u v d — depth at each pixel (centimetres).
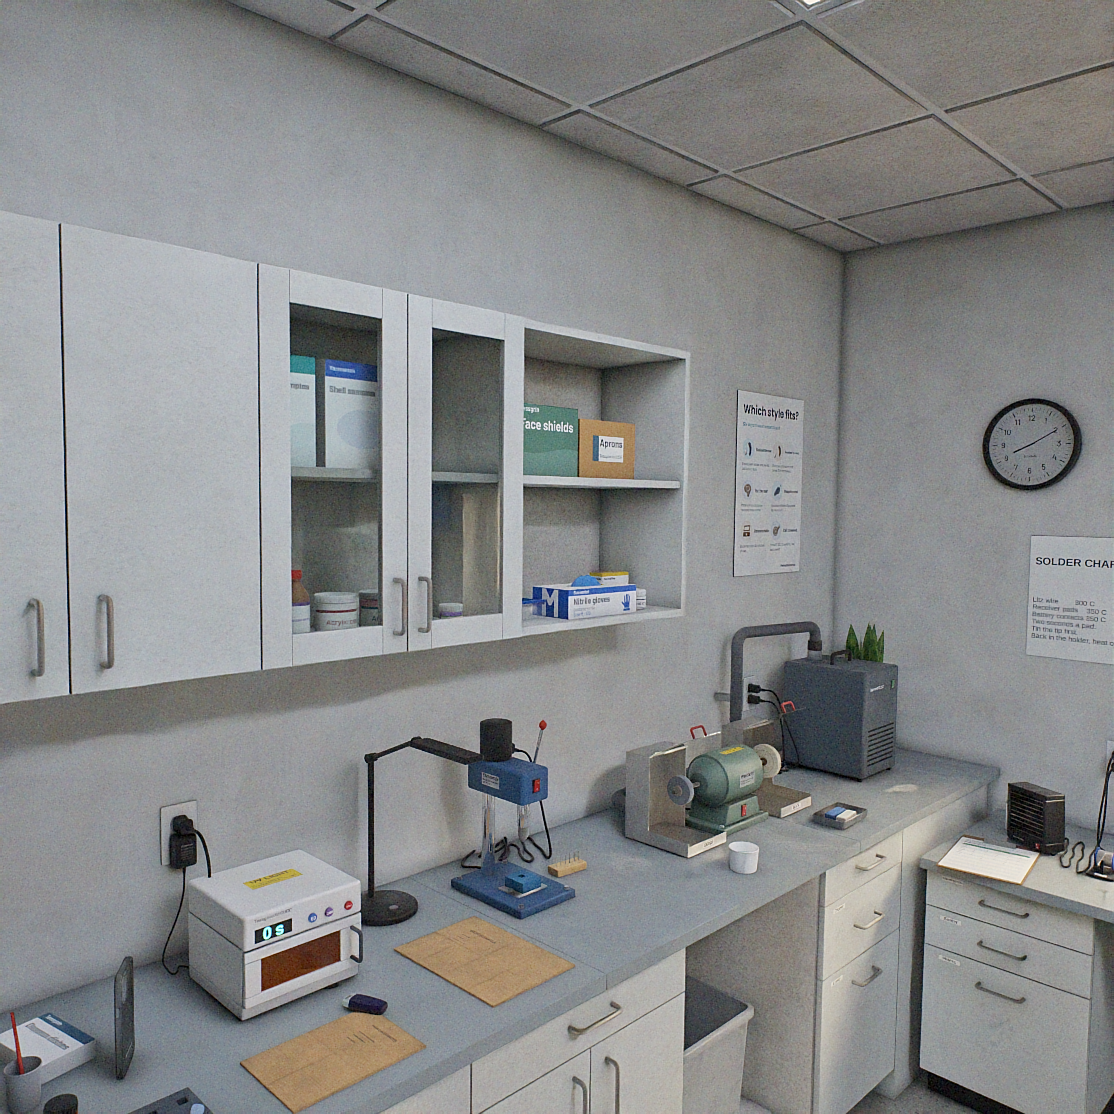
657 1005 194.9
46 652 133.6
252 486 154.5
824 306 344.8
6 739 159.7
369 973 175.7
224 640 152.5
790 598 338.9
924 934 291.2
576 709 261.0
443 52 198.2
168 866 180.9
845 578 357.8
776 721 336.6
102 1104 136.9
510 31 189.0
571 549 254.2
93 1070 145.0
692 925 197.3
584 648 262.0
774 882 220.3
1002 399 314.9
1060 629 304.4
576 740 261.7
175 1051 150.2
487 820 216.5
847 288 352.7
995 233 314.4
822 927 245.1
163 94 172.4
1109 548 293.5
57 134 160.2
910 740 342.1
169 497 144.9
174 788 180.9
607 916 201.1
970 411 322.5
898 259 338.4
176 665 147.1
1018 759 315.7
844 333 354.3
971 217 306.4
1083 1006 248.6
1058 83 209.1
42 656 130.1
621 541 256.2
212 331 148.3
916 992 289.2
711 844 240.7
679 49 195.7
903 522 340.8
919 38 190.0
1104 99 217.0
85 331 135.0
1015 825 290.1
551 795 255.7
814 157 255.5
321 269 197.4
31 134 157.4
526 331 203.0
